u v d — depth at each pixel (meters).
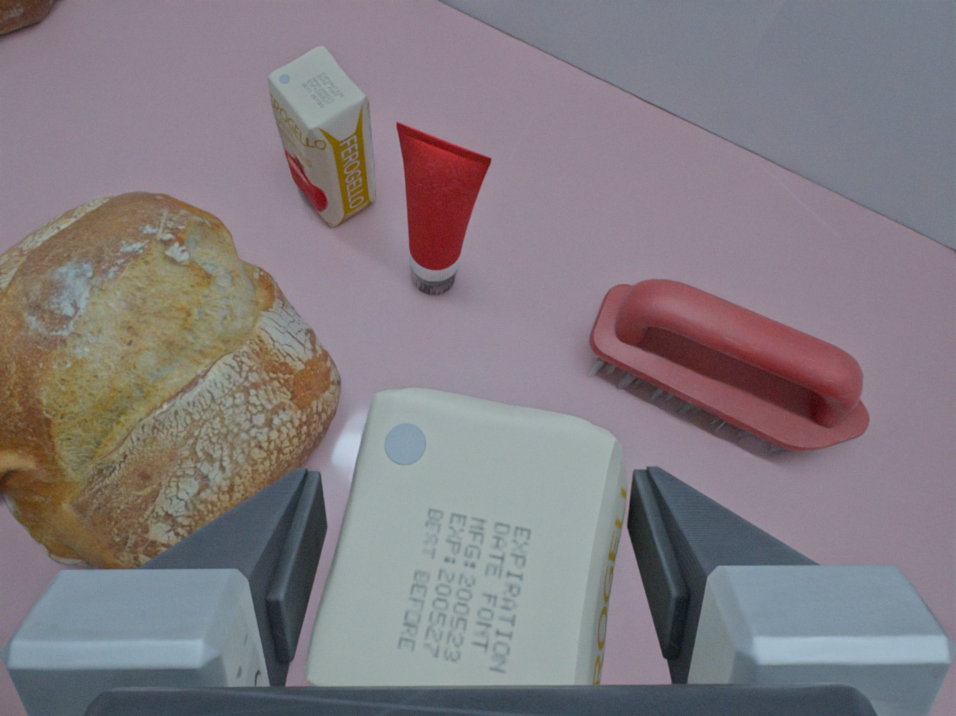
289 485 0.100
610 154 0.484
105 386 0.312
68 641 0.066
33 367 0.309
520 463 0.094
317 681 0.088
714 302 0.363
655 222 0.471
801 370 0.357
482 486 0.093
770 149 0.484
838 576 0.072
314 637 0.090
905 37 0.374
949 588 0.413
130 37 0.480
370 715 0.055
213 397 0.323
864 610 0.068
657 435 0.426
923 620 0.067
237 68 0.480
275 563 0.088
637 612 0.394
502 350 0.435
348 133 0.367
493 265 0.451
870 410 0.443
